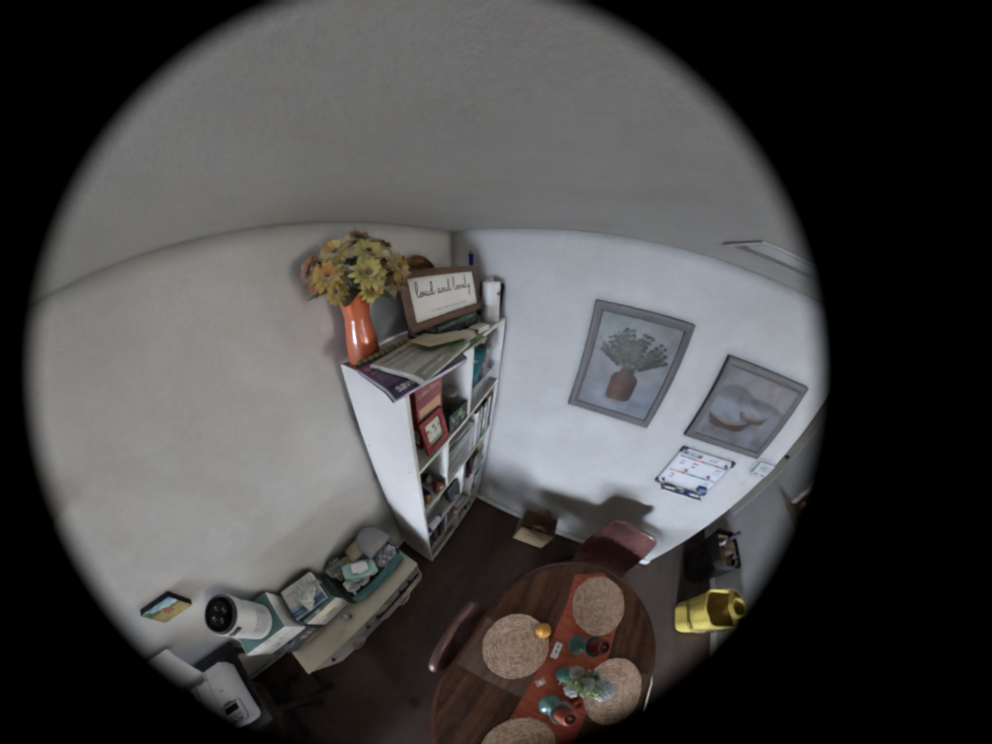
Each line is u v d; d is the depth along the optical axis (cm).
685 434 63.4
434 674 64.7
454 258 113.9
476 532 171.3
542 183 28.8
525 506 166.3
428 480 103.4
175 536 30.0
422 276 70.3
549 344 102.3
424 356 57.5
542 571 84.2
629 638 32.9
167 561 25.4
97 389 15.6
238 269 39.7
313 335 63.8
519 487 160.8
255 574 53.8
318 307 62.5
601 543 93.5
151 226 13.8
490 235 95.6
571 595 66.9
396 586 94.4
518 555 144.6
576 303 85.1
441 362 54.9
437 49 5.0
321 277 43.3
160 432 29.8
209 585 35.9
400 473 80.8
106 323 16.2
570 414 109.2
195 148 7.3
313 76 5.8
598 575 71.2
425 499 92.8
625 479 96.5
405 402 55.3
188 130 5.1
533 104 9.5
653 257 53.9
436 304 78.1
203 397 39.3
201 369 38.0
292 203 31.4
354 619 74.0
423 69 6.8
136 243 14.6
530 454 139.7
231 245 36.1
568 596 67.0
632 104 5.2
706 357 50.0
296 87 6.4
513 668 40.6
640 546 72.7
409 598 120.5
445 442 85.8
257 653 30.7
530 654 45.0
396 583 96.1
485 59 5.6
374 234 70.3
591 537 97.3
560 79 5.8
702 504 59.0
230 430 46.8
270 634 38.6
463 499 163.4
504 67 6.0
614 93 5.1
